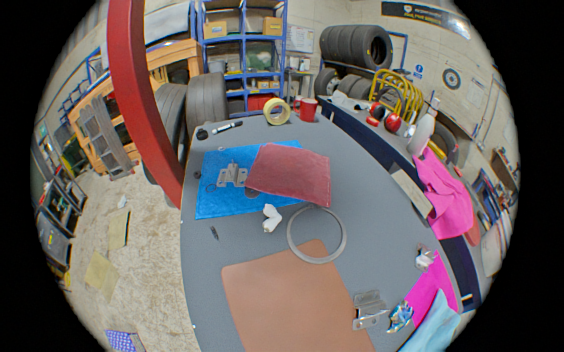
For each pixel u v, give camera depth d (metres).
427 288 0.114
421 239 0.216
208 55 1.898
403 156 0.355
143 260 0.711
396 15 0.789
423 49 0.810
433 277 0.126
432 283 0.115
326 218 0.289
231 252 0.231
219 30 1.301
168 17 0.762
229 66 2.203
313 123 0.621
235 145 0.472
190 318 0.123
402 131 0.521
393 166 0.497
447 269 0.115
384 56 1.647
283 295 0.177
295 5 1.515
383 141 0.453
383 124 0.537
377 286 0.167
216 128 0.564
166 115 0.736
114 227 0.812
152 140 0.342
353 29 1.337
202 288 0.172
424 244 0.203
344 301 0.159
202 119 0.798
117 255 0.624
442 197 0.212
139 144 0.326
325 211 0.302
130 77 0.188
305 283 0.192
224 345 0.097
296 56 2.404
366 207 0.306
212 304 0.154
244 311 0.152
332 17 1.778
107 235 0.710
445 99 0.877
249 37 1.499
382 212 0.292
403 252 0.206
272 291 0.182
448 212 0.184
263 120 0.620
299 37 2.094
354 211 0.299
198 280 0.182
